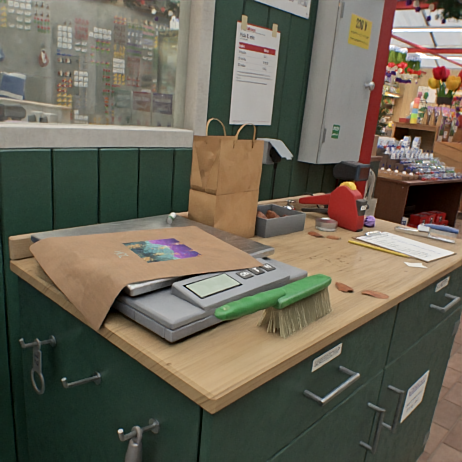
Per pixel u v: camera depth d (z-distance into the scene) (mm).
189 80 1328
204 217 1074
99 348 723
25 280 852
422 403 1342
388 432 1156
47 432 928
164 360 597
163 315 631
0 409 1118
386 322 929
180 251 829
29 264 871
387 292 904
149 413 652
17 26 4787
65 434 867
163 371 592
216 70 1349
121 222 982
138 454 622
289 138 1698
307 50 1642
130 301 673
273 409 671
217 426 574
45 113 2073
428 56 10154
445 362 1422
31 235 849
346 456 966
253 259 832
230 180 1060
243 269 794
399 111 11599
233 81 1408
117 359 690
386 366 1009
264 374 602
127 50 5819
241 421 613
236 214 1113
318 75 1653
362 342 861
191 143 1356
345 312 794
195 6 1268
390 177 4041
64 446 880
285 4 1485
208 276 743
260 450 675
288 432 728
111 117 5916
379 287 927
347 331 766
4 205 1000
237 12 1349
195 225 1015
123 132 1177
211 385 554
